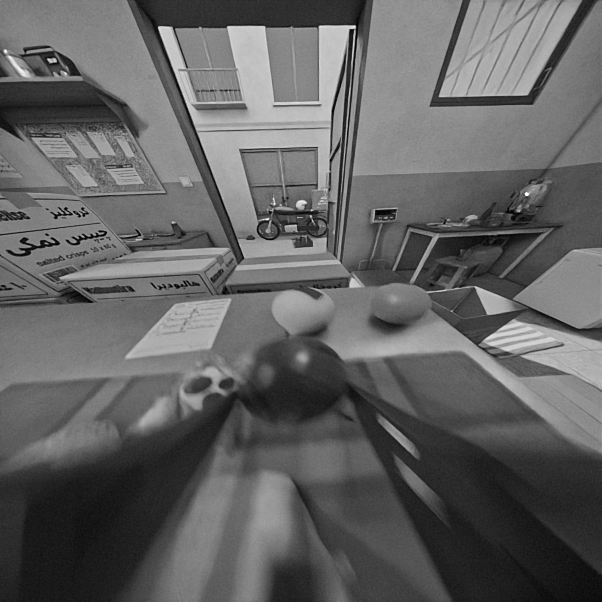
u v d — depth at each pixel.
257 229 4.124
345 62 1.281
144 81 1.048
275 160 3.558
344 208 1.686
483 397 0.156
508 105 1.230
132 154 1.276
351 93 1.219
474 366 0.184
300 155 3.526
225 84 4.541
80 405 0.162
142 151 1.271
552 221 1.546
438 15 0.954
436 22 0.969
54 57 0.890
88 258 0.468
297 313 0.189
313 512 0.102
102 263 0.462
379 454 0.071
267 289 0.443
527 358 1.015
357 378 0.176
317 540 0.086
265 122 4.988
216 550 0.086
